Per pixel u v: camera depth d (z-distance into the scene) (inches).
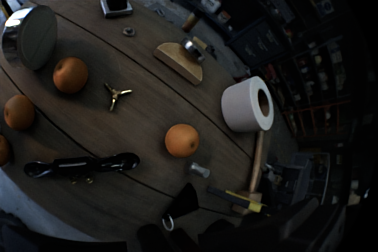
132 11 11.17
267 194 67.27
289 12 32.44
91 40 9.77
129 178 9.62
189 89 12.54
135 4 11.90
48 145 7.67
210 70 14.01
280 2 31.90
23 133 6.84
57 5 8.48
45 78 8.03
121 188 9.25
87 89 9.32
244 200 7.98
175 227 10.20
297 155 47.64
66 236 26.49
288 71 57.78
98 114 9.44
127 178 9.54
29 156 6.83
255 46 52.56
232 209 12.45
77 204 7.75
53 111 8.13
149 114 10.84
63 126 8.34
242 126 12.02
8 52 3.82
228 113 12.86
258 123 9.99
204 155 12.21
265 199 66.02
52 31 7.02
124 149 9.79
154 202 9.96
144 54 11.39
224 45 64.71
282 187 38.82
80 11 9.52
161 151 10.79
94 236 7.57
